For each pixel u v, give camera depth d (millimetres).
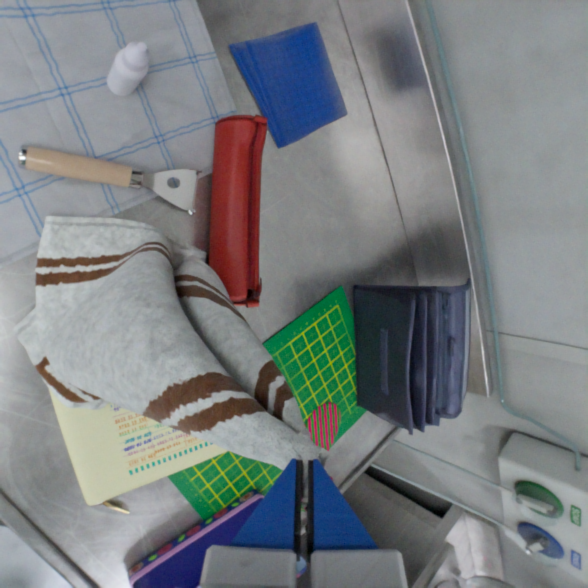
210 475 464
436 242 633
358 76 573
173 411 181
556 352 567
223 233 405
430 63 497
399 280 675
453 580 961
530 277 549
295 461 127
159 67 381
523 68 416
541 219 494
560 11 361
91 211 356
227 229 403
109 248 364
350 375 612
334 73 541
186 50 398
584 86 378
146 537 415
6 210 307
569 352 548
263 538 99
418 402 510
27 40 302
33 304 329
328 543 98
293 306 531
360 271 609
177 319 223
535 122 438
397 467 1197
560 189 454
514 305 594
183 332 209
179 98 401
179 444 422
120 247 370
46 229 326
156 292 256
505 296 600
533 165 467
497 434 764
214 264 417
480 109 484
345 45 550
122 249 370
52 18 312
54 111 323
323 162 542
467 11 428
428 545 935
